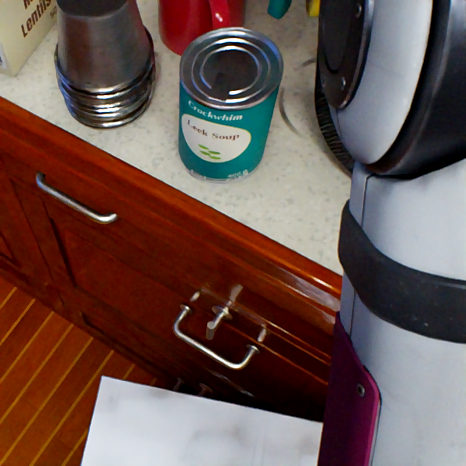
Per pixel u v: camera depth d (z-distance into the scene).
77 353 1.464
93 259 0.931
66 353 1.468
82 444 1.385
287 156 0.564
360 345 0.173
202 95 0.477
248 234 0.505
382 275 0.153
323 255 0.524
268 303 0.670
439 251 0.140
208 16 0.567
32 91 0.634
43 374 1.457
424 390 0.156
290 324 0.679
